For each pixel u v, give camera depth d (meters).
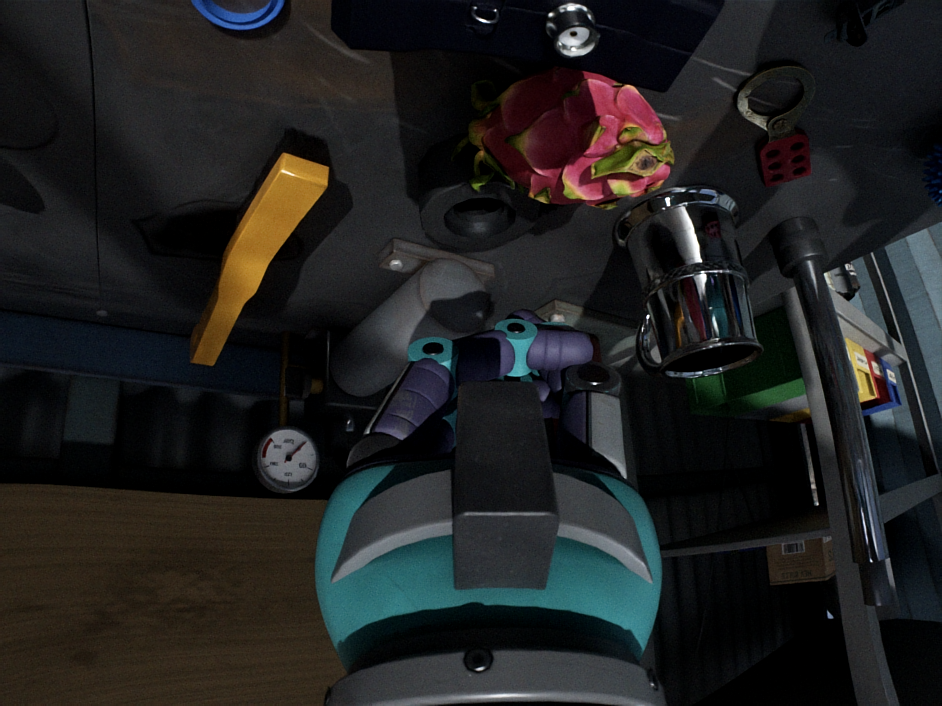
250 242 0.323
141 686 0.399
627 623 0.083
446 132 0.307
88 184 0.294
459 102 0.284
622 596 0.085
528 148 0.230
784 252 0.421
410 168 0.337
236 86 0.247
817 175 0.356
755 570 1.219
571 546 0.087
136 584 0.428
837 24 0.212
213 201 0.339
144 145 0.273
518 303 0.557
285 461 0.507
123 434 0.532
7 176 0.274
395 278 0.482
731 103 0.287
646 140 0.201
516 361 0.165
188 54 0.219
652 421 1.125
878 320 1.362
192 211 0.346
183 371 0.539
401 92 0.272
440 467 0.103
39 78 0.216
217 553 0.488
